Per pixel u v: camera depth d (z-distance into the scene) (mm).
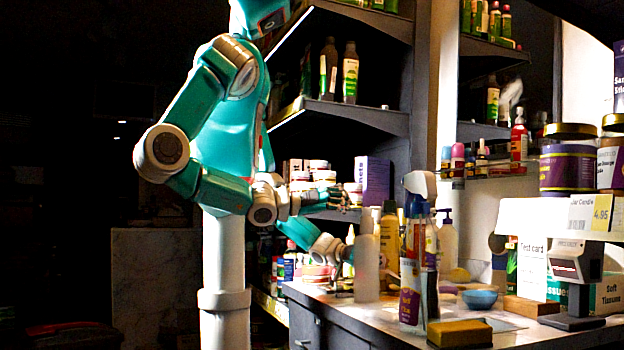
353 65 1584
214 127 958
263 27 1056
